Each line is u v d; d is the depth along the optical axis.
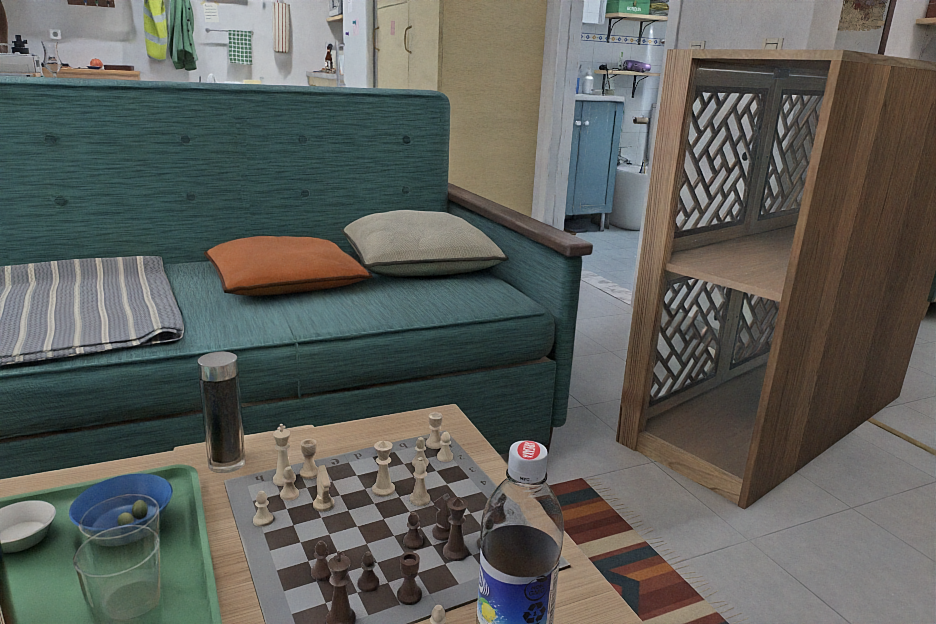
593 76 4.406
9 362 1.138
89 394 1.175
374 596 0.680
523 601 0.561
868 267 1.636
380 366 1.391
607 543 1.421
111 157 1.673
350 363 1.361
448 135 2.029
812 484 1.672
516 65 3.369
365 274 1.568
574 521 1.487
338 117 1.866
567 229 4.297
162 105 1.684
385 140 1.941
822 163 1.299
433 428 0.946
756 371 2.227
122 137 1.669
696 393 2.018
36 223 1.655
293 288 1.507
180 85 1.705
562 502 1.551
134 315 1.360
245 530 0.767
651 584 1.310
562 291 1.557
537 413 1.612
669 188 1.553
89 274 1.585
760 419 1.484
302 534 0.765
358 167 1.931
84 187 1.670
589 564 0.743
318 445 0.954
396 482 0.869
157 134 1.698
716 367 2.058
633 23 4.399
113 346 1.214
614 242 4.077
